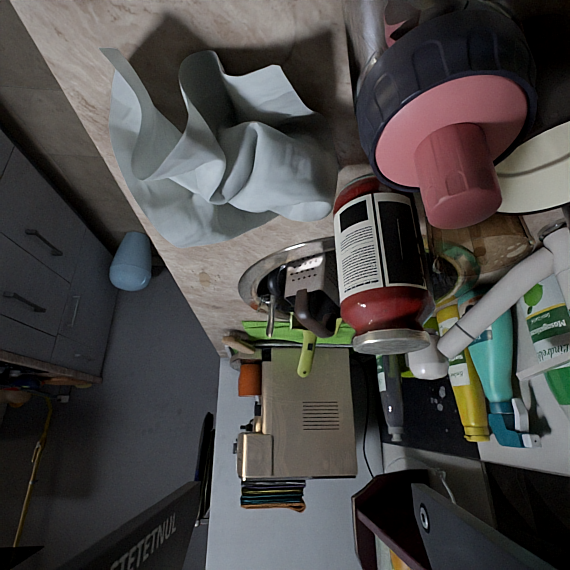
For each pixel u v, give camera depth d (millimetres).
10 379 1703
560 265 388
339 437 890
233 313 729
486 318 434
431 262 661
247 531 1036
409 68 115
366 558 766
